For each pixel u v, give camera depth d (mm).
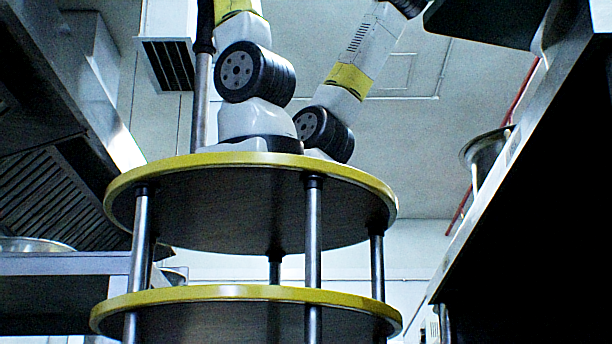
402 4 1725
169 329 1410
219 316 1297
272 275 1726
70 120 3896
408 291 9403
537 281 1877
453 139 7459
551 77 918
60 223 5082
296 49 5894
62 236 5263
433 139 7460
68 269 1647
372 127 7207
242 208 1468
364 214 1499
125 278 1643
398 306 9333
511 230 1494
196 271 9539
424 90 6515
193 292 1184
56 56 3344
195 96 1681
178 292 1190
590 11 789
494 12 1001
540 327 1960
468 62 6076
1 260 1657
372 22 1714
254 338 1502
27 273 1645
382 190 1388
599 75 919
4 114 3884
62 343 5843
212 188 1366
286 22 5545
